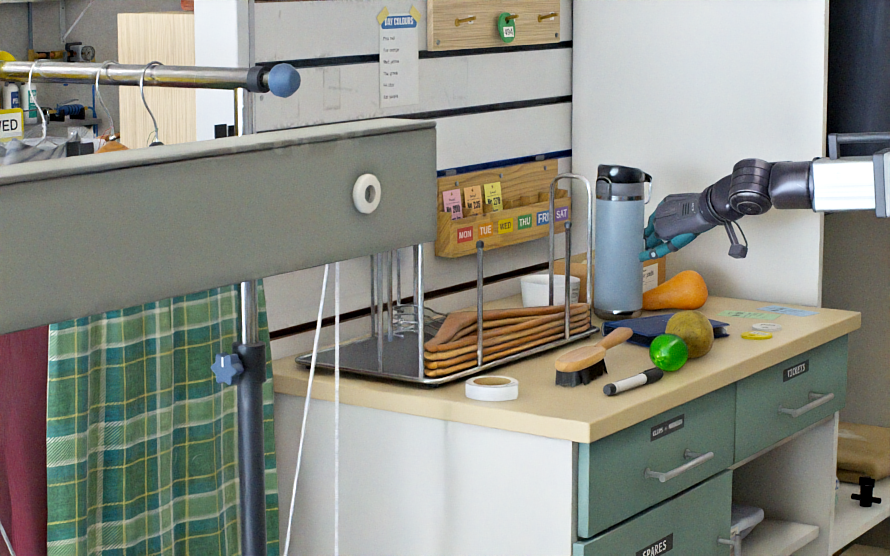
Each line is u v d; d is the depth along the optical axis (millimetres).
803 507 3215
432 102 3056
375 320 2983
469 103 3146
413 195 454
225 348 2465
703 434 2694
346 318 2944
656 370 2616
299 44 2758
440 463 2540
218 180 394
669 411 2596
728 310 3149
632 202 3016
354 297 2931
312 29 2779
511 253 3302
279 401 2689
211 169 392
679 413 2623
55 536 2237
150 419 2349
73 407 2230
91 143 2212
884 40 3218
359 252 438
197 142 407
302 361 2692
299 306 2819
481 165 3222
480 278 2627
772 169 2796
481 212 3174
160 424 2366
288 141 412
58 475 2228
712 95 3253
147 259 378
